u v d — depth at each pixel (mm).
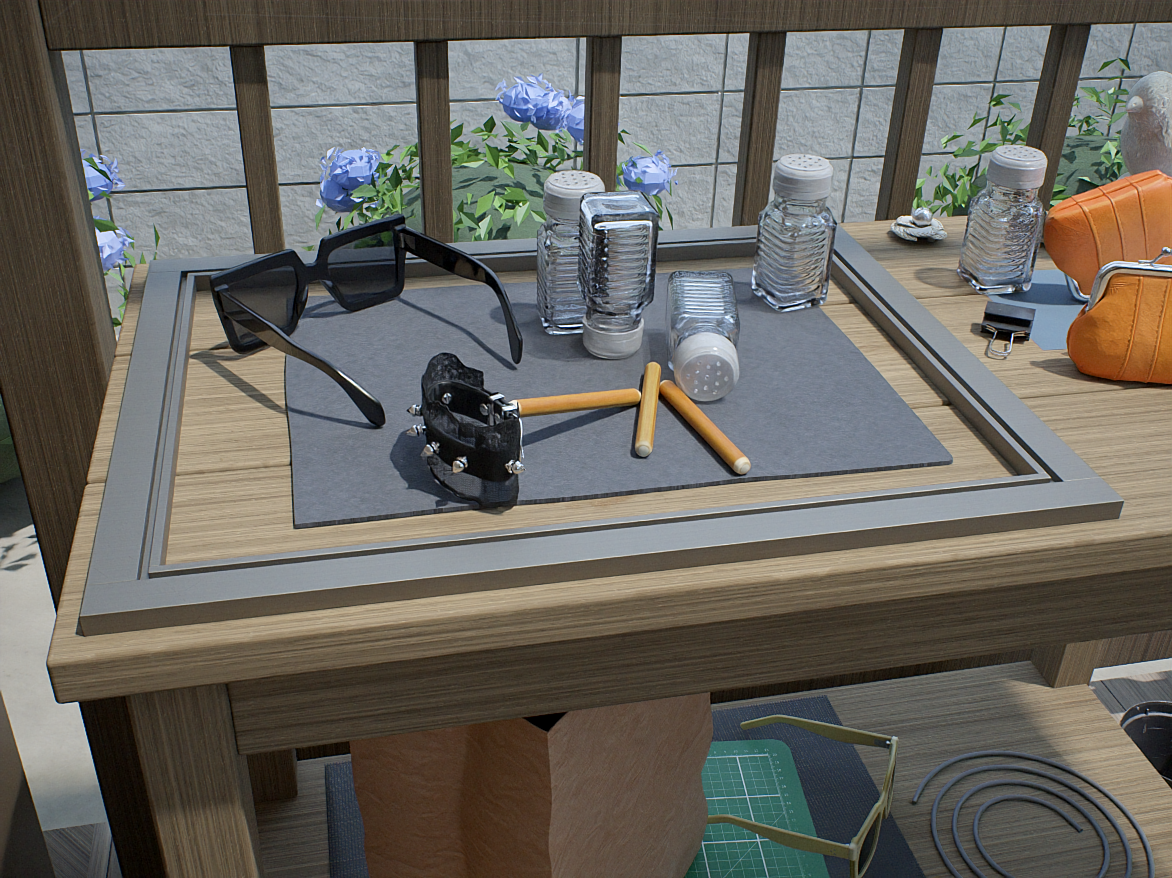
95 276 971
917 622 685
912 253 961
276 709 618
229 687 605
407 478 665
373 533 628
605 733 783
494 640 588
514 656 634
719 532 616
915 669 1384
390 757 804
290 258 787
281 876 1050
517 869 782
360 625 567
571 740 738
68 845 1318
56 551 1046
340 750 1261
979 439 723
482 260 901
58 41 863
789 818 1114
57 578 1060
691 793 1012
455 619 576
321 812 1111
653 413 714
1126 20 1030
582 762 759
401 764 804
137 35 872
